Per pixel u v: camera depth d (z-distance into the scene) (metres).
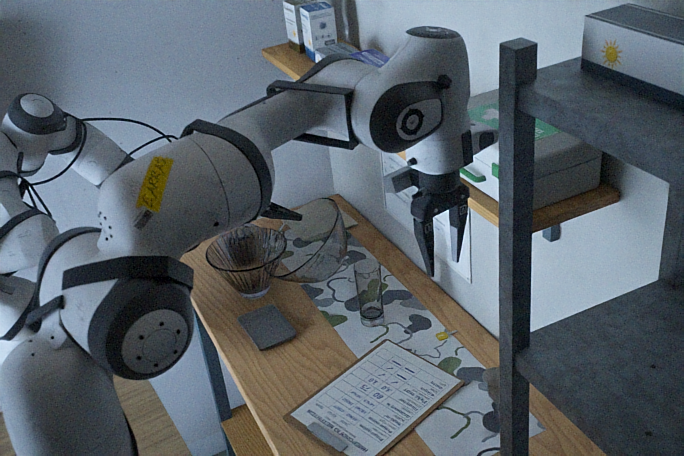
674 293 1.141
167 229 0.786
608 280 1.344
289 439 1.576
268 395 1.691
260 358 1.799
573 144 1.198
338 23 2.049
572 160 1.204
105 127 2.079
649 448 0.908
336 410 1.624
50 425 0.788
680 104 0.772
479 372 1.683
